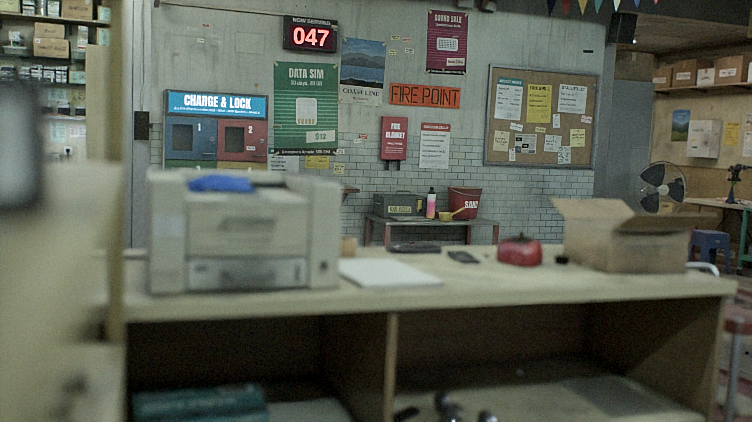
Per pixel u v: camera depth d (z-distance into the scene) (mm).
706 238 7093
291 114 4244
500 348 2298
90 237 402
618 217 2112
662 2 5075
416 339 2188
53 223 449
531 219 4922
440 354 2224
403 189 4559
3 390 166
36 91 467
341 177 4404
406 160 4541
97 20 6845
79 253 348
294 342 2051
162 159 4022
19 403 161
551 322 2355
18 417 155
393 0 4378
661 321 2070
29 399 167
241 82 4121
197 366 1962
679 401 1999
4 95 436
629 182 5247
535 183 4896
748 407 2088
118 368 1129
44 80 477
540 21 4752
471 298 1571
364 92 4386
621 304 2242
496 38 4655
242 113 3853
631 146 5212
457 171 4677
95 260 416
